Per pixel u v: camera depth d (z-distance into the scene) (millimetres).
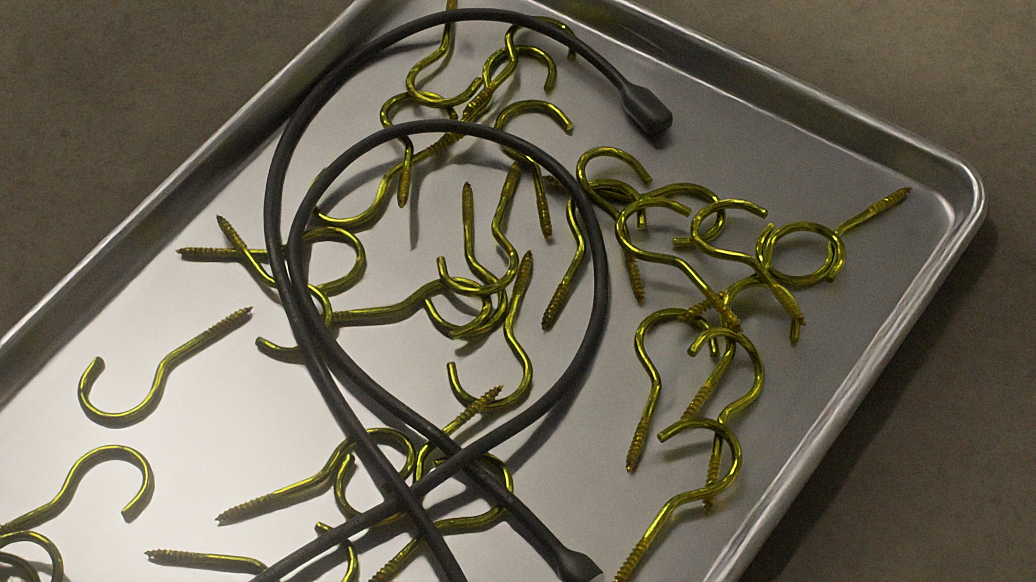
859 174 732
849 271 701
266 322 690
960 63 771
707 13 791
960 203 714
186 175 716
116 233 697
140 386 673
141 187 734
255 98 739
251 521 637
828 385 669
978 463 648
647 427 655
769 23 787
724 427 645
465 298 696
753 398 661
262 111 741
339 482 641
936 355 677
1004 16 789
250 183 733
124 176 738
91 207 728
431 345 682
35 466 651
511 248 699
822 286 697
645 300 694
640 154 740
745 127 748
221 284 702
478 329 682
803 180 730
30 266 710
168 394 670
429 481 631
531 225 717
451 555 612
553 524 634
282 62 776
